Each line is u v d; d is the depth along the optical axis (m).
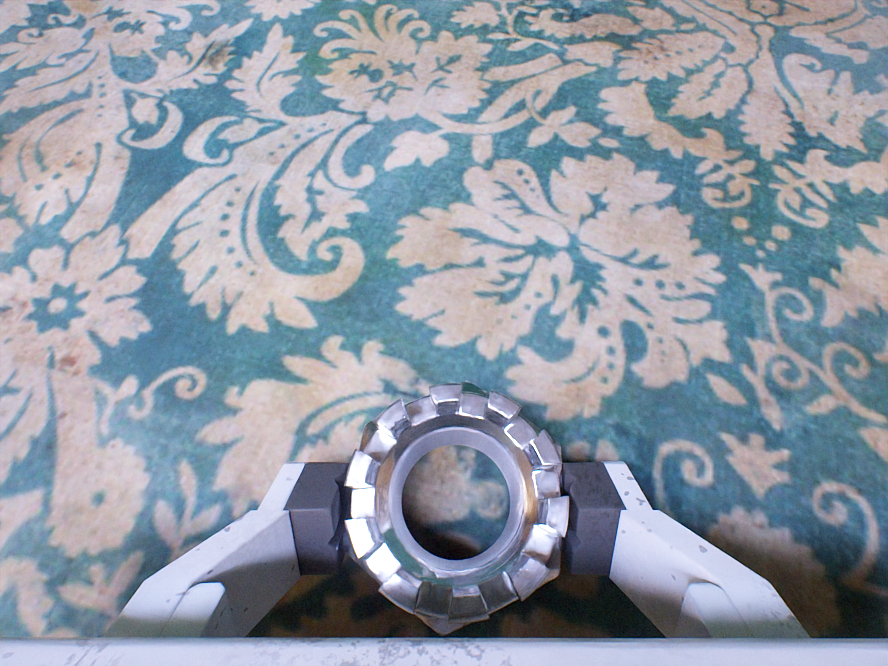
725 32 0.191
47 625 0.106
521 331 0.135
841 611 0.105
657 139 0.167
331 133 0.170
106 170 0.163
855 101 0.174
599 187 0.158
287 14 0.200
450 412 0.102
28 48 0.192
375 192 0.158
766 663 0.051
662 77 0.180
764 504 0.115
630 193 0.157
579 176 0.160
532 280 0.143
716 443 0.121
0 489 0.118
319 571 0.092
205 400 0.128
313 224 0.152
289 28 0.196
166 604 0.066
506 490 0.117
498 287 0.142
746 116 0.171
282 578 0.088
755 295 0.140
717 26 0.193
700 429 0.123
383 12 0.200
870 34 0.190
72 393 0.129
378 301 0.140
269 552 0.083
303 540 0.089
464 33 0.193
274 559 0.085
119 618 0.064
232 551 0.076
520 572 0.080
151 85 0.182
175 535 0.113
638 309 0.138
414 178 0.160
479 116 0.173
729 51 0.186
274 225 0.152
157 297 0.142
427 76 0.182
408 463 0.109
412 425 0.100
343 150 0.166
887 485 0.116
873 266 0.143
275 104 0.176
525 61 0.185
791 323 0.136
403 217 0.153
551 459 0.088
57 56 0.190
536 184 0.159
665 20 0.195
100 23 0.198
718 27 0.193
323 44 0.191
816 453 0.120
